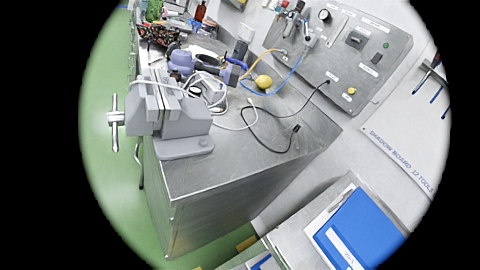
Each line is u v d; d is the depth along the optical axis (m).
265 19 1.013
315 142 0.649
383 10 0.549
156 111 0.245
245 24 1.163
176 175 0.302
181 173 0.310
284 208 0.974
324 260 0.286
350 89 0.570
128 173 1.002
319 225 0.343
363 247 0.321
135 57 1.002
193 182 0.308
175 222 0.369
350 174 0.579
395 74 0.547
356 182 0.555
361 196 0.468
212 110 0.499
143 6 0.949
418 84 0.486
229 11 1.312
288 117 0.717
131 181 0.975
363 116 0.641
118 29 2.558
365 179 0.641
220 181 0.336
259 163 0.426
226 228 0.767
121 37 2.378
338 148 0.723
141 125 0.281
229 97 0.624
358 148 0.660
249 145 0.463
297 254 0.280
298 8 0.668
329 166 0.757
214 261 0.850
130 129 0.272
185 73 0.540
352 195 0.453
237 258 0.373
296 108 0.785
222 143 0.423
